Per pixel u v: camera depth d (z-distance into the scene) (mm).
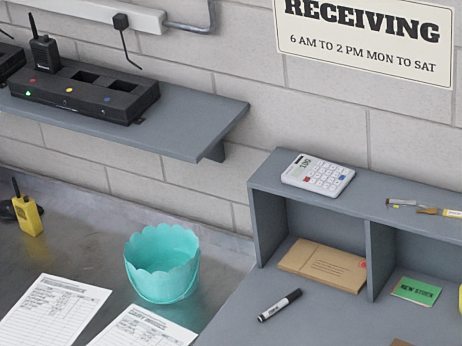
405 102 2290
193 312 2656
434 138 2313
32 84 2527
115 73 2546
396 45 2209
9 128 3010
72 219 2975
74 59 2705
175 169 2780
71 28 2641
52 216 2991
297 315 2462
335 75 2336
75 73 2557
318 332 2415
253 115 2528
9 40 2779
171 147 2376
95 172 2947
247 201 2723
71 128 2479
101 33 2602
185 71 2545
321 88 2378
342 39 2265
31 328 2639
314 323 2438
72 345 2588
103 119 2470
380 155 2416
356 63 2287
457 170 2337
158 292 2655
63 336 2611
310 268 2567
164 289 2647
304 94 2412
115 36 2585
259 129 2547
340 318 2446
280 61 2386
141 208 2905
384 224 2415
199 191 2788
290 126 2493
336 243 2628
